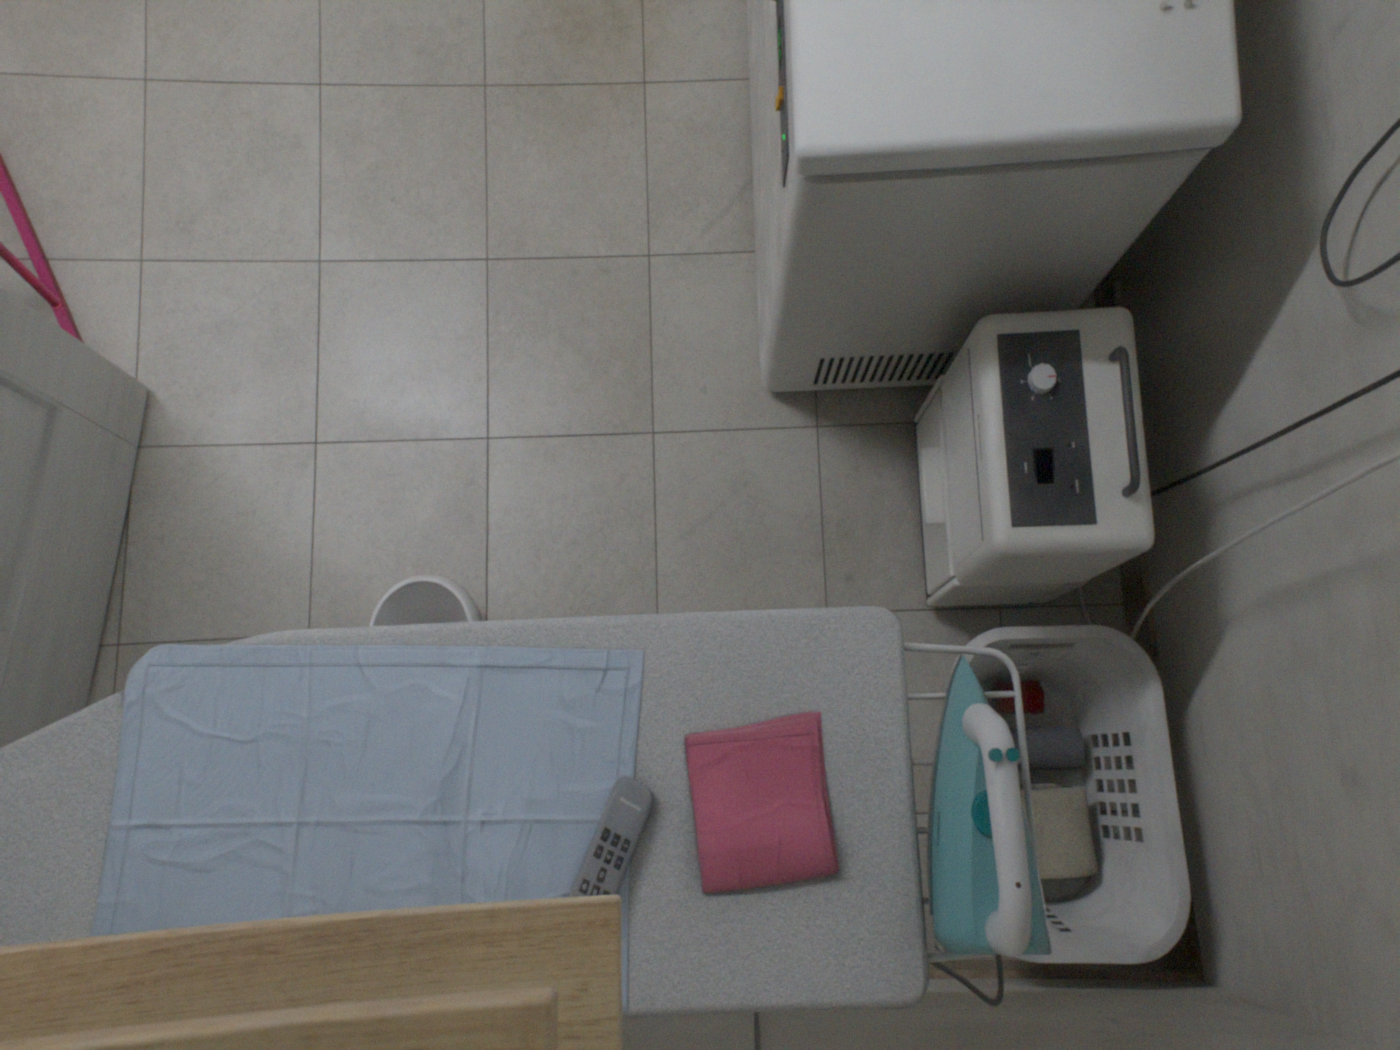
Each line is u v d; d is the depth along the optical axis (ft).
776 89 5.363
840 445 7.066
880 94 4.441
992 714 3.670
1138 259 6.657
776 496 7.004
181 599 6.885
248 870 3.868
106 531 6.773
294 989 2.242
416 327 7.210
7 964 2.257
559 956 2.250
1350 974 4.900
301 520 6.974
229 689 3.978
